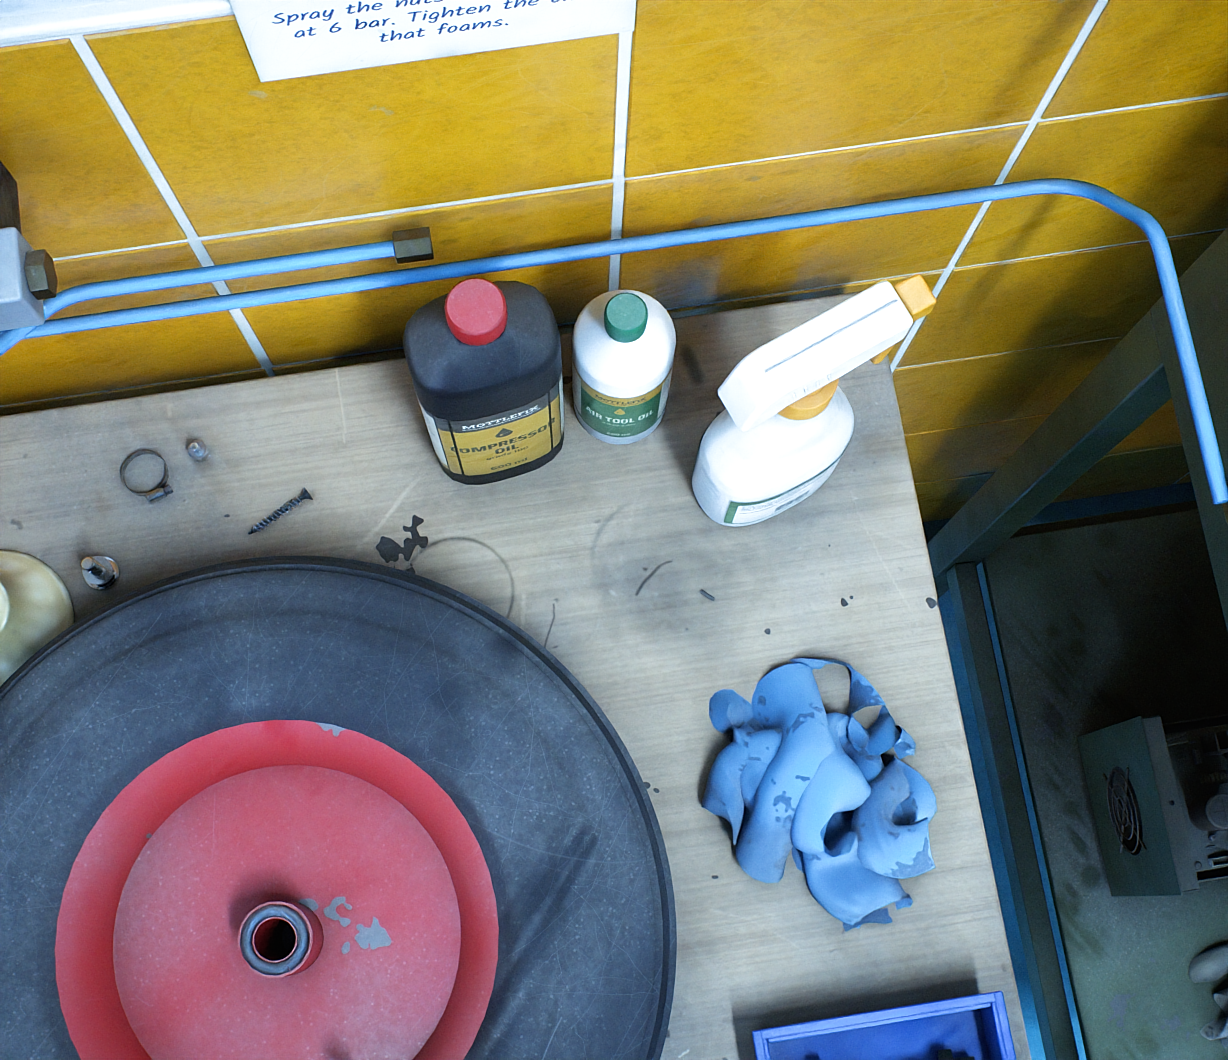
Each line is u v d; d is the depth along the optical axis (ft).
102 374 3.266
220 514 3.138
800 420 2.670
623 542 3.133
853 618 3.106
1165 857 4.421
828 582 3.120
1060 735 5.057
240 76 2.247
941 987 2.968
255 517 3.137
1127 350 3.460
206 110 2.322
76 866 2.752
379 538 3.131
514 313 2.574
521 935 2.706
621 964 2.698
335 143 2.477
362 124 2.433
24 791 2.732
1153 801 4.447
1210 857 4.797
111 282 2.720
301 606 2.814
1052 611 5.138
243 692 2.783
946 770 3.049
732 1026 2.950
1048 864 4.980
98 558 3.079
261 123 2.383
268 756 2.853
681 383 3.200
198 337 3.154
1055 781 5.028
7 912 2.701
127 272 2.816
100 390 3.352
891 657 3.092
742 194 2.896
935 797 3.022
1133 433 5.161
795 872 3.008
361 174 2.591
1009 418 4.731
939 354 4.020
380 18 2.148
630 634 3.097
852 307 2.460
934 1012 2.848
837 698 3.075
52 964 2.713
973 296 3.632
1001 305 3.723
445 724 2.770
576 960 2.681
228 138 2.411
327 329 3.221
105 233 2.654
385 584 2.838
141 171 2.469
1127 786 4.605
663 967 2.731
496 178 2.680
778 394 2.446
